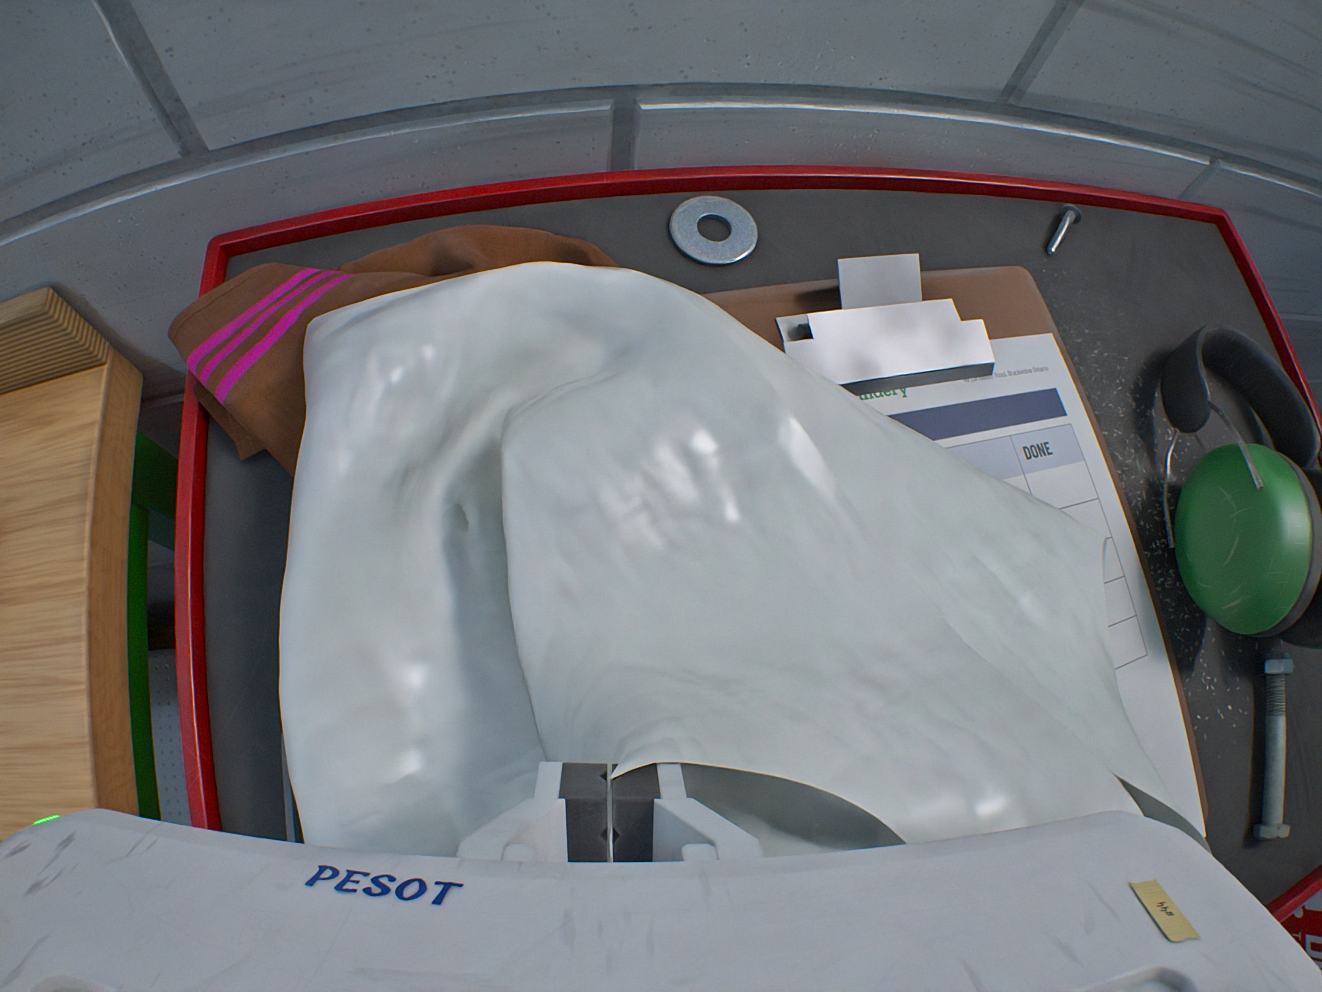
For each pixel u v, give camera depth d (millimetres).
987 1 239
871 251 339
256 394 254
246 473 272
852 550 231
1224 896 74
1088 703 214
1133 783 188
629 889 88
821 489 236
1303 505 237
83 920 62
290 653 194
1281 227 420
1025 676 215
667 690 177
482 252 292
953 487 251
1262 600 243
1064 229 355
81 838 77
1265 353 321
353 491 203
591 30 241
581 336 266
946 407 314
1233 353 333
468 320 224
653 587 223
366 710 212
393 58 232
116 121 209
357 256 307
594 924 81
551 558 218
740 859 98
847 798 160
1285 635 275
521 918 81
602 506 222
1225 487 265
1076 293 352
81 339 309
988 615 225
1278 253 461
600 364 267
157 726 835
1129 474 322
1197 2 223
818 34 257
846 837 178
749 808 188
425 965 70
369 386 205
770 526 232
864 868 93
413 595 236
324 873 84
